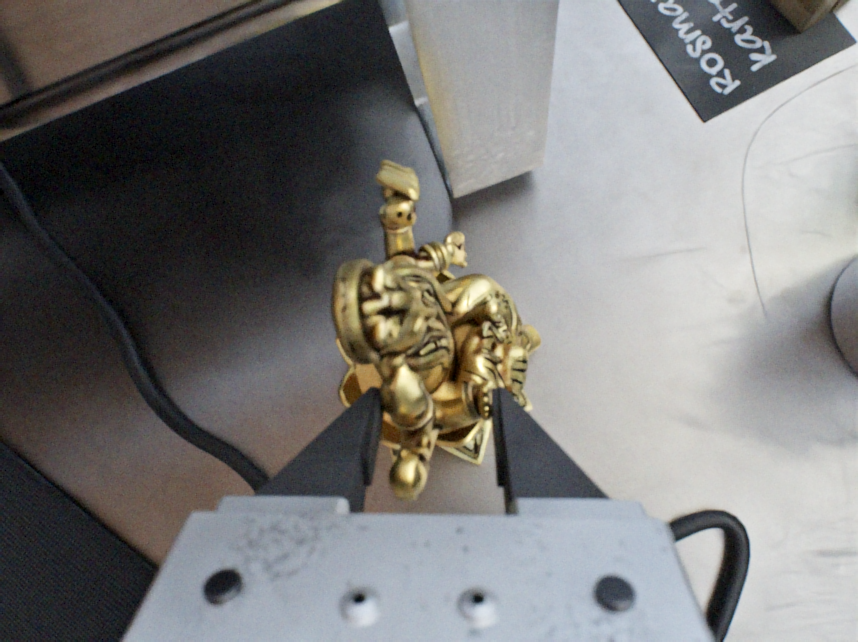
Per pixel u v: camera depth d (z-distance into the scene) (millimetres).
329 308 273
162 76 313
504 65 179
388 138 287
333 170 287
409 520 108
